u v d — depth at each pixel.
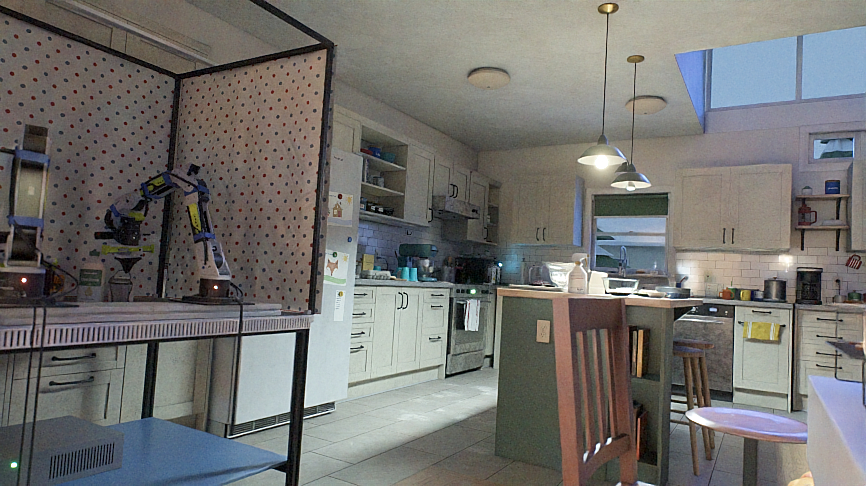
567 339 1.127
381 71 4.456
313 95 2.216
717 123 5.588
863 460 0.638
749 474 1.553
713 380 4.889
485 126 5.855
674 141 5.789
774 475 2.929
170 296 2.594
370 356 4.188
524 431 2.911
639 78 4.282
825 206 5.068
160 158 2.611
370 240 5.118
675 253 5.689
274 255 2.269
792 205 5.201
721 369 4.864
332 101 2.177
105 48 2.340
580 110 5.140
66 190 2.241
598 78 4.332
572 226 5.931
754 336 4.703
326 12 3.501
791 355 4.609
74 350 2.398
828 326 4.601
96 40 2.695
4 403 2.174
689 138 5.716
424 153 5.268
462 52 3.991
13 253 1.325
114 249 1.864
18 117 2.100
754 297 5.008
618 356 1.428
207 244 1.801
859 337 4.489
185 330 1.592
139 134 2.504
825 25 3.292
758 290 5.132
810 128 5.171
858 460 0.637
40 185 1.408
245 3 3.445
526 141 6.370
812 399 1.219
